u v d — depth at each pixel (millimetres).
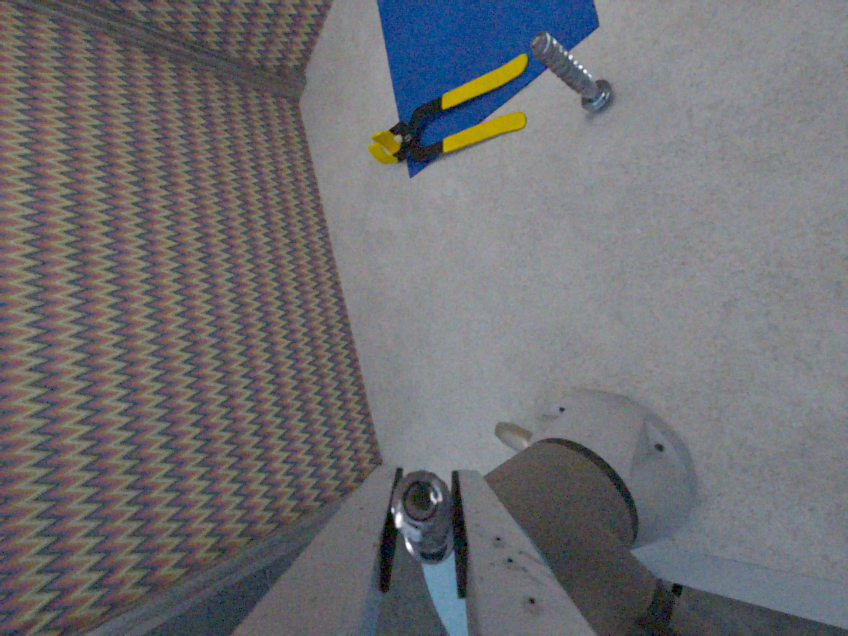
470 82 371
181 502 427
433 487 69
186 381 470
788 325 212
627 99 269
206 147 594
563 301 324
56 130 466
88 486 382
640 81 261
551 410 321
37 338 393
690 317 250
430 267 468
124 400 423
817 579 214
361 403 627
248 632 50
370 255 585
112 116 515
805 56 198
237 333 530
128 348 442
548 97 318
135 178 509
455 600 180
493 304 389
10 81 451
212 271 536
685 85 241
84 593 357
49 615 339
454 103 389
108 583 369
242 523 459
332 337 632
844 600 206
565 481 203
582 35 288
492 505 84
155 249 496
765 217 216
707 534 254
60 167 456
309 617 53
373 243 574
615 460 232
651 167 261
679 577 272
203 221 551
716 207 234
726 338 236
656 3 249
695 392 252
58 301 414
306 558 65
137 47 572
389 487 91
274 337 565
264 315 566
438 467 492
